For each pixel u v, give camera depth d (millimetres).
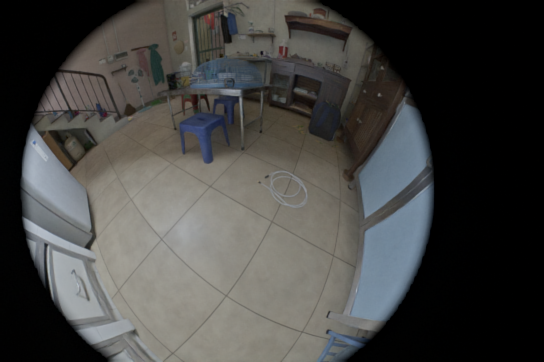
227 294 380
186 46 1627
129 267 417
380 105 291
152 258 461
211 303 356
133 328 220
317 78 927
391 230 178
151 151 986
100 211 603
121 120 1593
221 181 732
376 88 289
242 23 894
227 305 351
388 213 217
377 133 359
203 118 755
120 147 1140
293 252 467
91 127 1135
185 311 328
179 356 180
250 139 1019
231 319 312
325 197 634
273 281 401
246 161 837
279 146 955
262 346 220
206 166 817
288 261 446
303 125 1284
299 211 591
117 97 1661
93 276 286
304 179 727
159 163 867
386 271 126
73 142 956
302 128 1221
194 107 1319
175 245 507
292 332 242
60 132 769
